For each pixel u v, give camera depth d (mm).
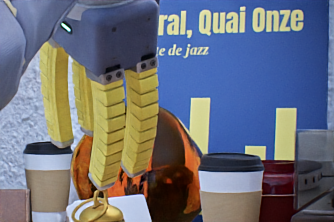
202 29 1123
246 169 825
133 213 882
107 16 600
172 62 1133
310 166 1036
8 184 1262
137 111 659
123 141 660
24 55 401
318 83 1050
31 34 403
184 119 1113
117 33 609
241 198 826
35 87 1242
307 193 893
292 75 1065
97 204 789
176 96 1122
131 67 634
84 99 733
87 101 730
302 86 1057
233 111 1088
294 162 919
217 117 1095
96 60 616
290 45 1072
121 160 711
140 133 667
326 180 1075
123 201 881
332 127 1072
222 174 827
